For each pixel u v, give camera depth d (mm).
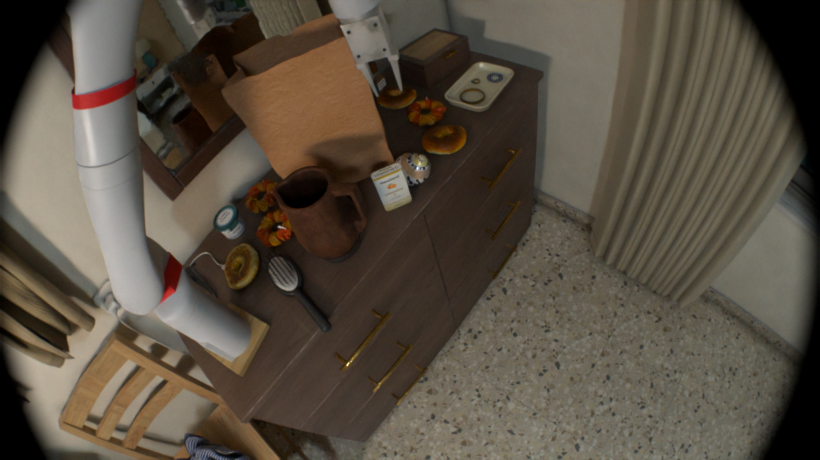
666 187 990
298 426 834
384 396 1191
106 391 778
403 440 1332
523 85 940
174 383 867
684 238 1049
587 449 1145
